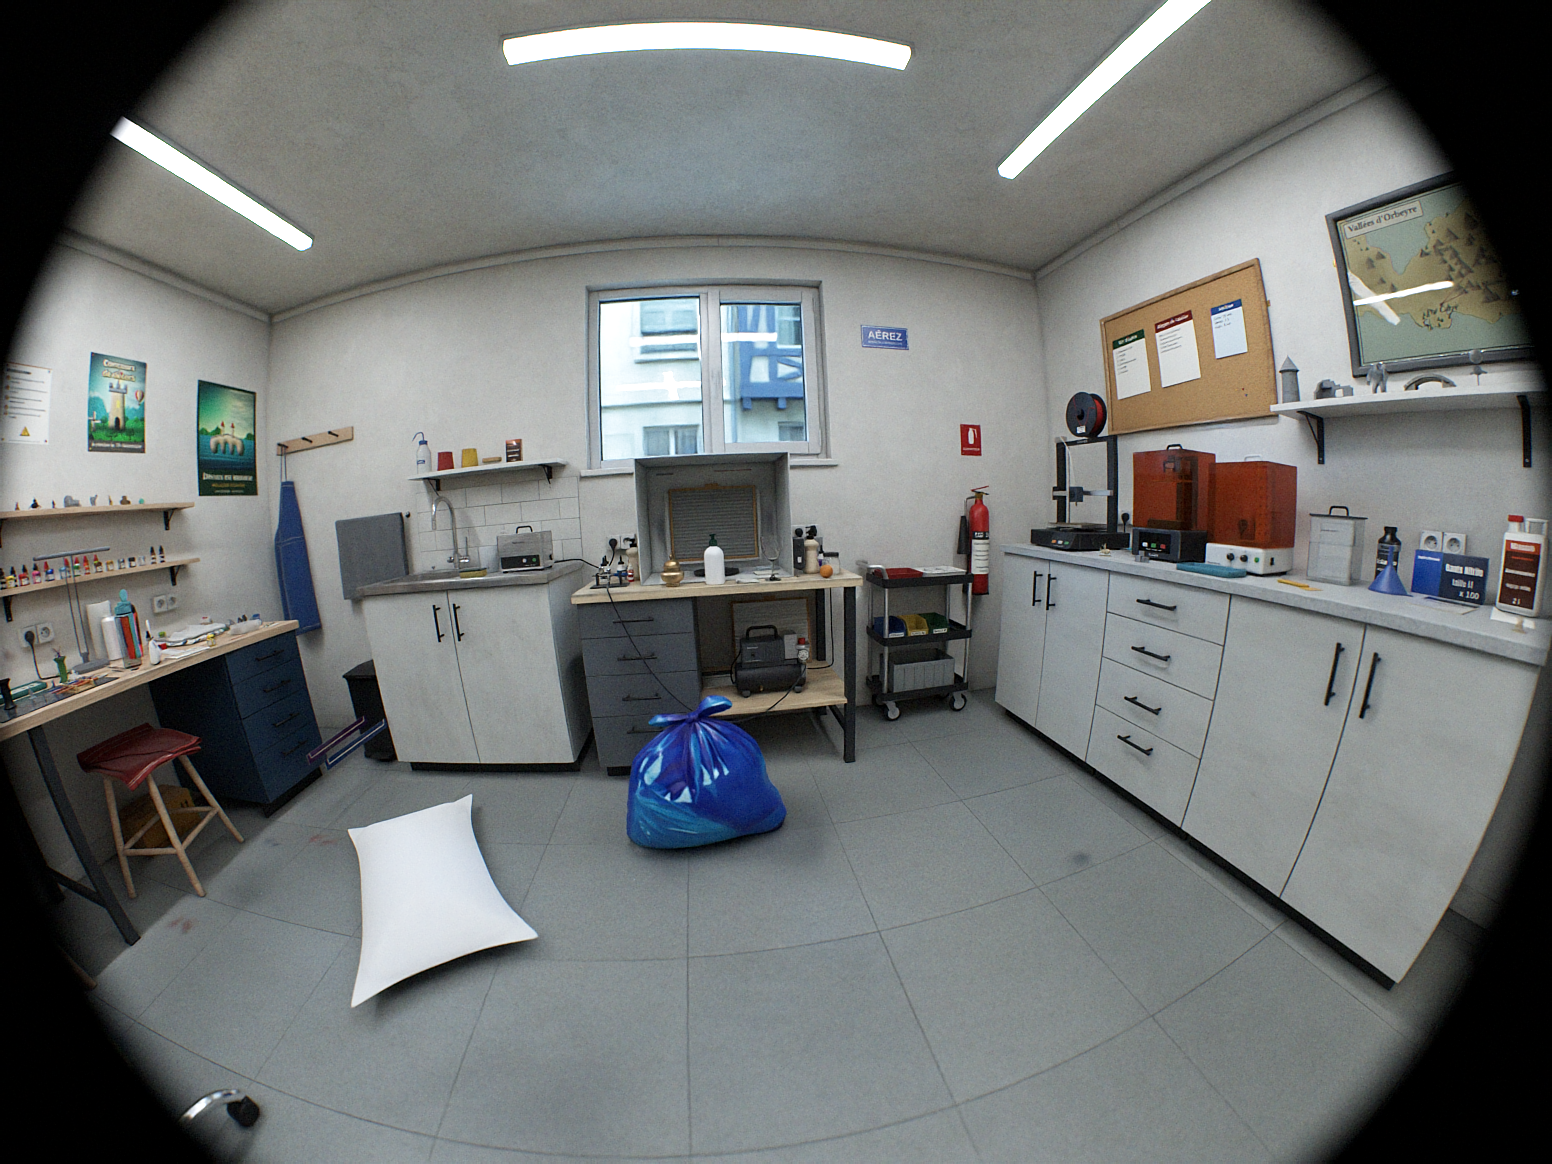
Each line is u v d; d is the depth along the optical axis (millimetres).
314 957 766
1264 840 822
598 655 1744
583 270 2009
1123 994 725
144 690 1057
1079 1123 479
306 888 992
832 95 1138
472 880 1075
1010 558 2106
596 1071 676
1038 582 1906
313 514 1972
